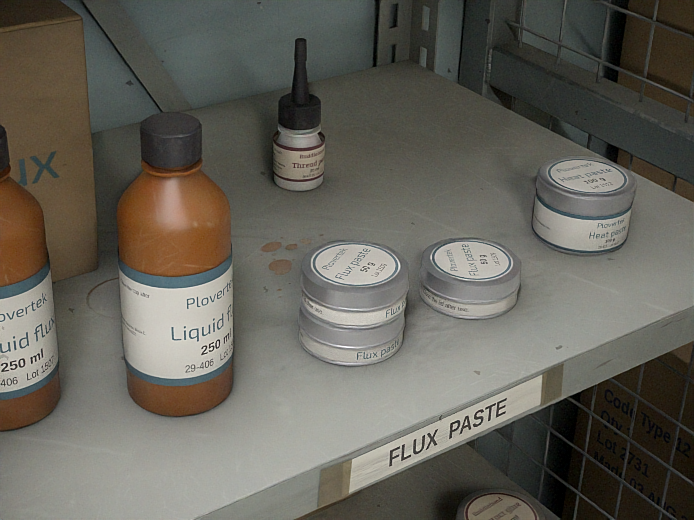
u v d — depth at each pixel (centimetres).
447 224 88.6
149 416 68.3
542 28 127.3
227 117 103.3
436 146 99.9
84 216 79.2
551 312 79.0
